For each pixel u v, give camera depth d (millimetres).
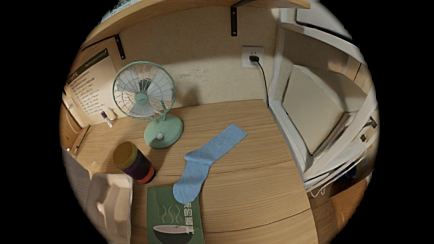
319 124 282
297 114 389
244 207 265
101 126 509
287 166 328
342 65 404
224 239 213
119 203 256
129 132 462
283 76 478
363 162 628
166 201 263
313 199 795
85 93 382
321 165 236
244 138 411
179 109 538
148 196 269
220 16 297
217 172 337
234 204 273
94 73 333
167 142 391
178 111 529
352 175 681
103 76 360
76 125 485
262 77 481
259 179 313
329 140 245
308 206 236
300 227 202
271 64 437
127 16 122
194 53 387
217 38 355
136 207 259
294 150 373
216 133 433
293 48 379
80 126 533
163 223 223
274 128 432
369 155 560
